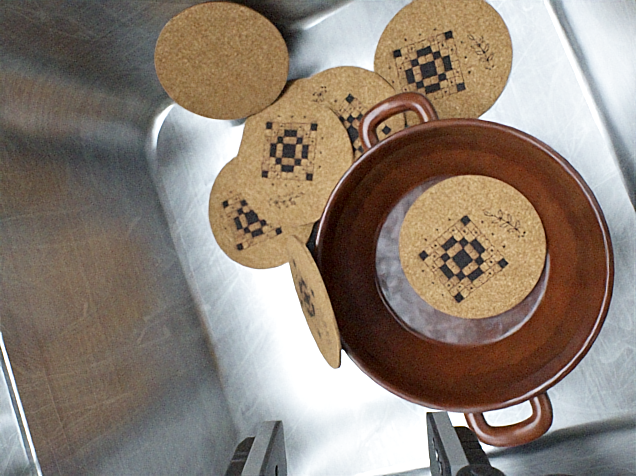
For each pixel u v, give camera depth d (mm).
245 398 450
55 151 386
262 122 426
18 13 314
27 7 312
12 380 299
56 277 348
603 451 328
